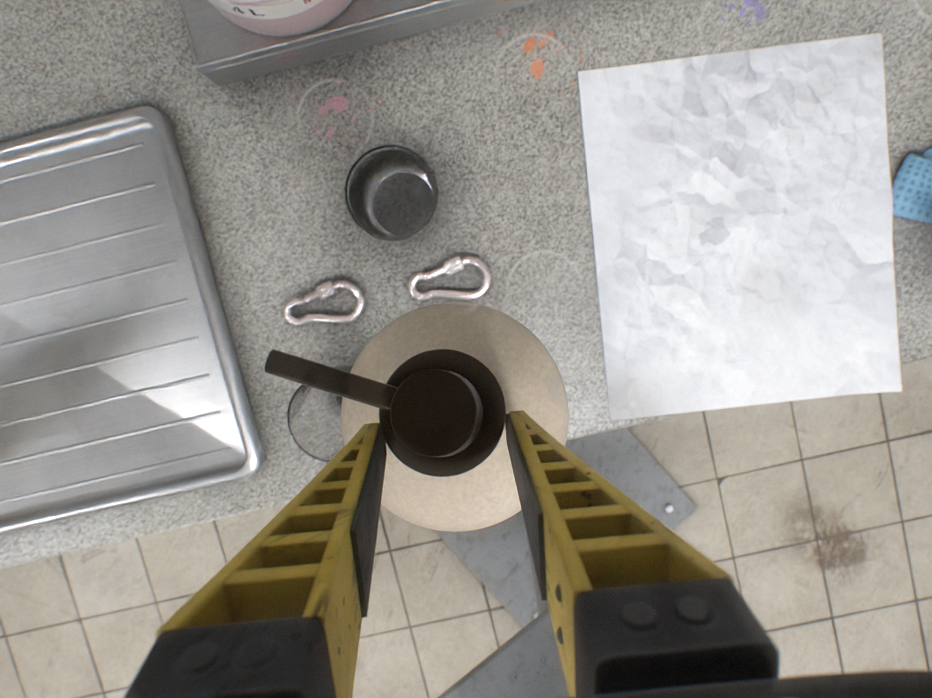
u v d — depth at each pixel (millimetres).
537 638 712
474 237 605
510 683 719
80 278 612
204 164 605
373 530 130
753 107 584
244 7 487
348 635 100
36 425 630
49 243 610
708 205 595
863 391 611
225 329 608
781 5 575
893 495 1533
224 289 618
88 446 631
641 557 96
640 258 602
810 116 583
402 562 1586
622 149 591
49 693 1652
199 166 605
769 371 610
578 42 584
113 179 601
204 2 551
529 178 598
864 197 589
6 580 1621
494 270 608
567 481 127
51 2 593
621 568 97
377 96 594
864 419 1515
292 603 95
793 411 1517
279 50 550
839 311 601
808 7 575
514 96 590
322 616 84
